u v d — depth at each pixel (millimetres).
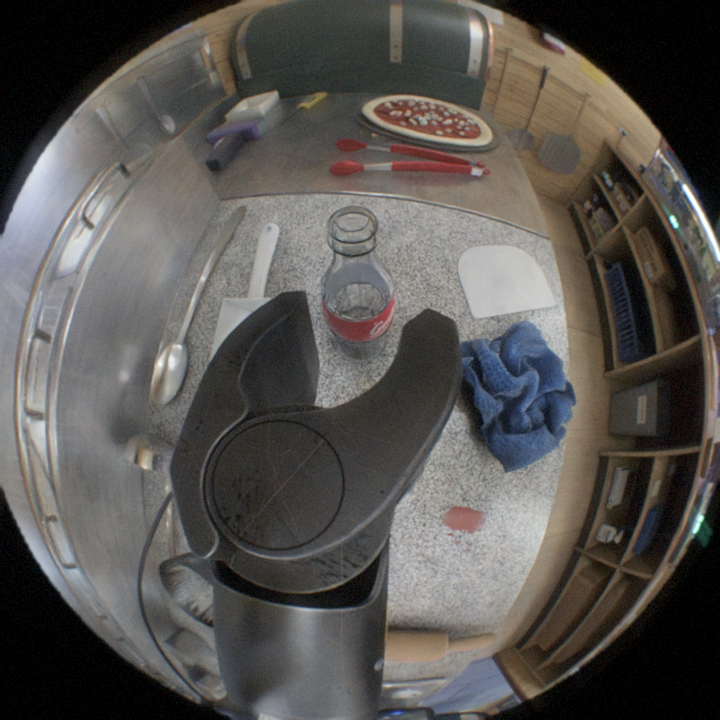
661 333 617
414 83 383
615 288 1086
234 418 74
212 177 358
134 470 230
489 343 251
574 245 1316
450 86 362
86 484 136
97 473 160
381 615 54
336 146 354
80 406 147
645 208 503
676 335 536
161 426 260
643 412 727
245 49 212
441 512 231
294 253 301
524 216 308
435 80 354
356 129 369
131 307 220
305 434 71
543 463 234
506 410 237
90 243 130
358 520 55
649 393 697
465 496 233
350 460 66
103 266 159
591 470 992
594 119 407
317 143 360
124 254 186
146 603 144
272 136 380
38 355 106
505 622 781
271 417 74
